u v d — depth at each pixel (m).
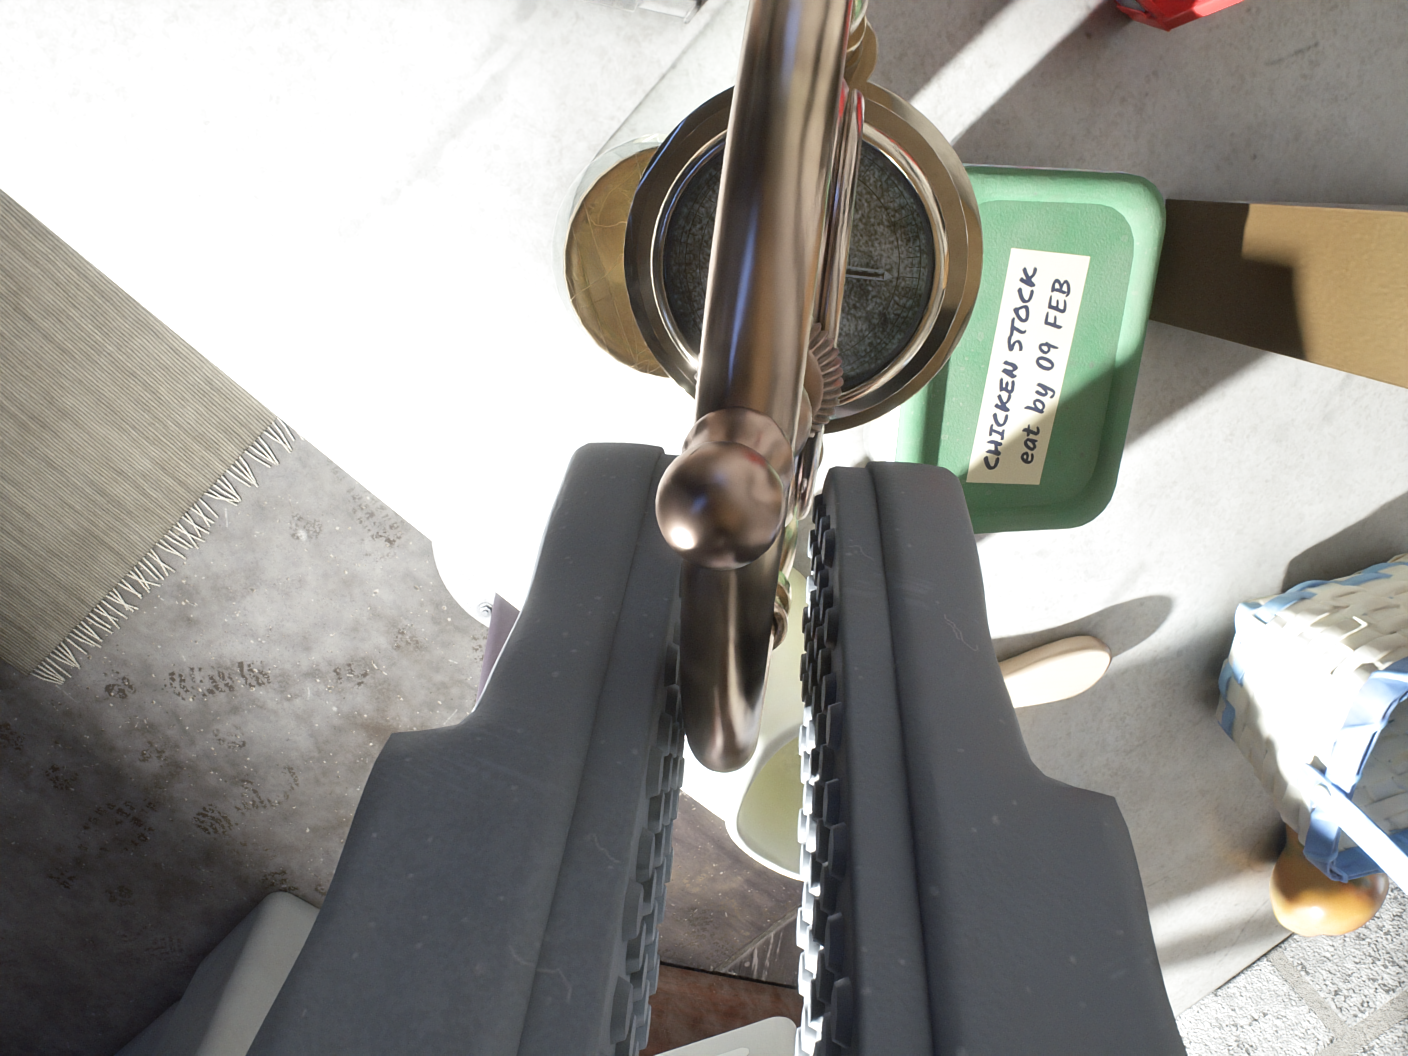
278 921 1.448
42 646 1.265
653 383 0.394
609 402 0.395
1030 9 0.356
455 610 1.352
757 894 1.688
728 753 0.055
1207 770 0.548
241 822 1.445
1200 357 0.431
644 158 0.237
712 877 1.652
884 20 0.349
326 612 1.321
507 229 0.359
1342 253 0.301
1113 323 0.342
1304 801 0.434
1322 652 0.421
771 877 1.675
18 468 1.160
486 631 1.374
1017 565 0.462
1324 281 0.310
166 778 1.391
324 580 1.300
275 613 1.309
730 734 0.052
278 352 0.364
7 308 1.081
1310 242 0.315
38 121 0.316
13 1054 1.577
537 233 0.362
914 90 0.362
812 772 0.059
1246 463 0.461
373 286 0.360
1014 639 0.481
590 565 0.058
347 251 0.353
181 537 1.241
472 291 0.367
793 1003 1.757
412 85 0.333
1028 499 0.367
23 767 1.344
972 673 0.051
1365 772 0.481
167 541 1.239
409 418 0.383
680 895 1.659
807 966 0.051
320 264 0.353
